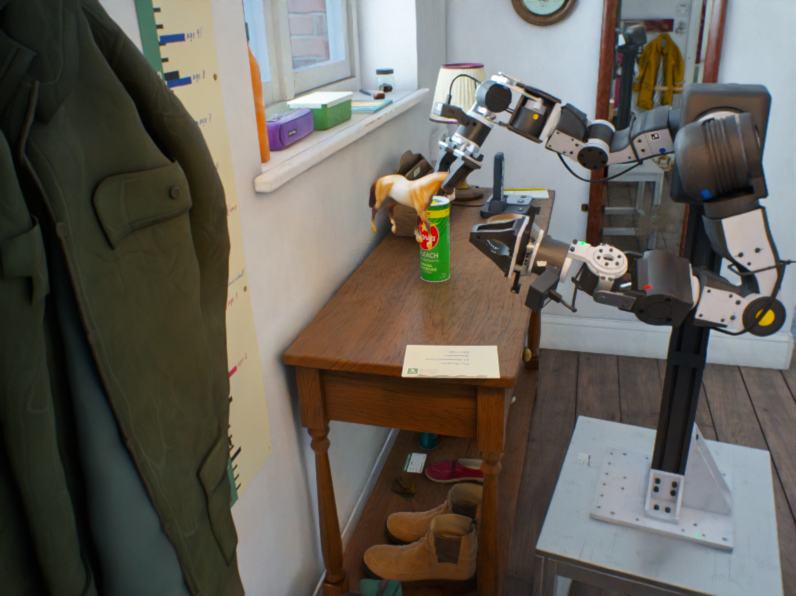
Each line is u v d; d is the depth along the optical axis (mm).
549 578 1193
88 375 621
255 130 1081
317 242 1376
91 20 608
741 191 882
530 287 890
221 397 885
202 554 806
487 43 2409
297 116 1341
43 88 533
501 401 1145
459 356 1162
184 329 743
